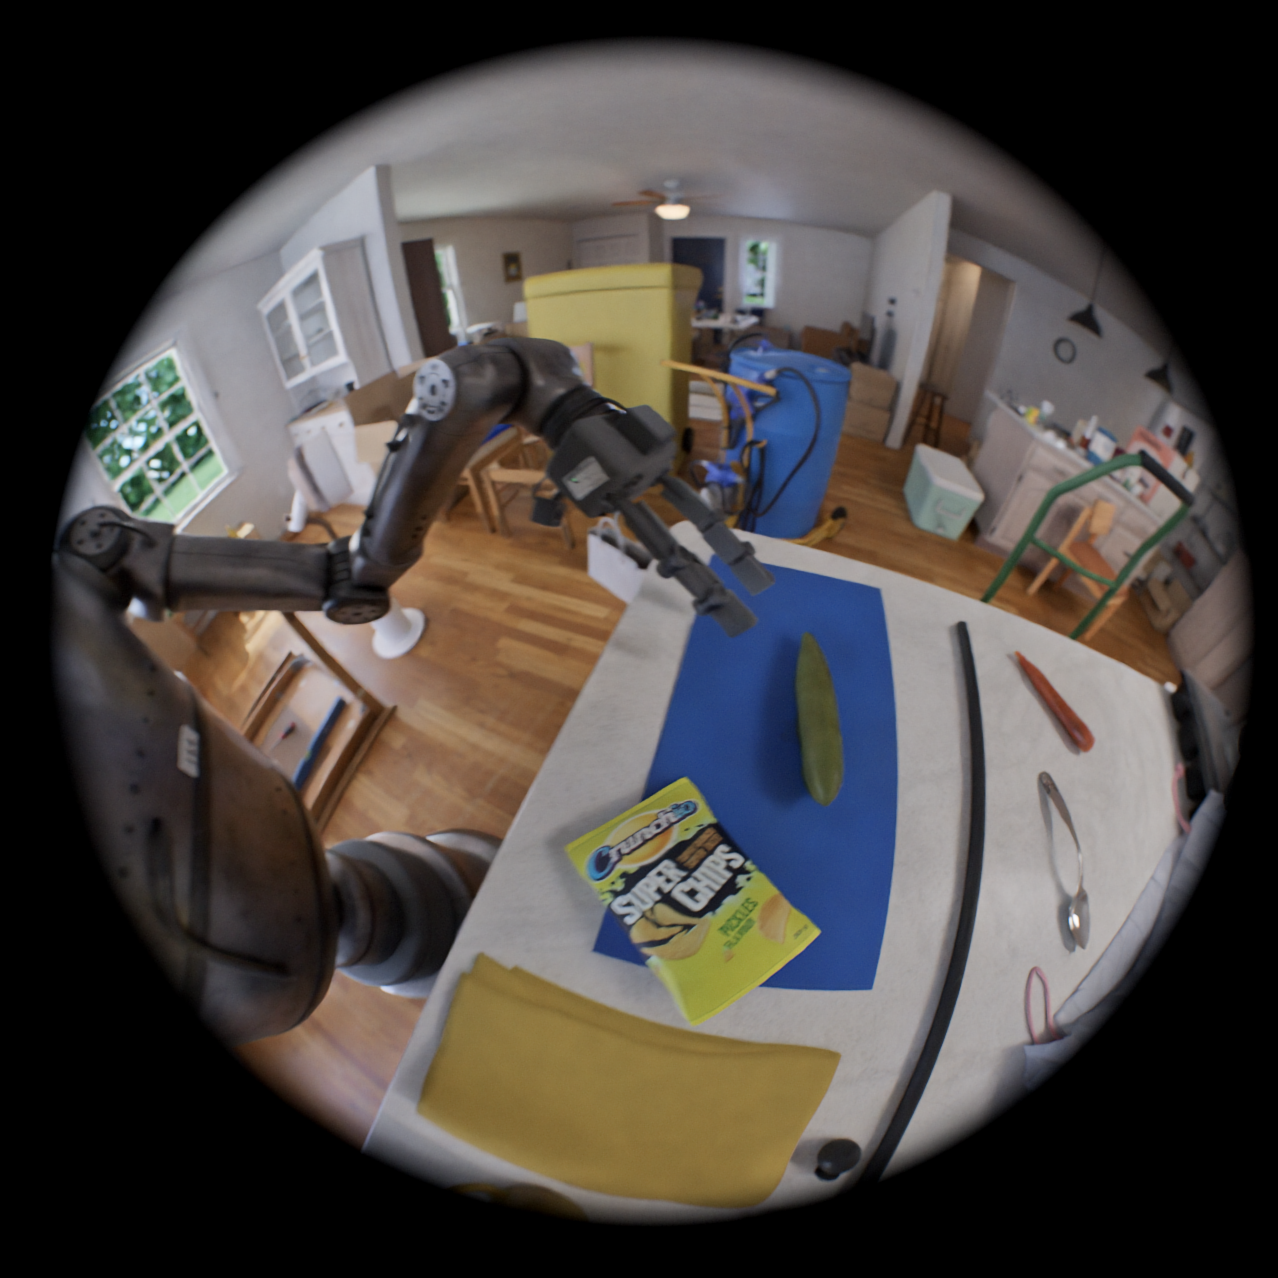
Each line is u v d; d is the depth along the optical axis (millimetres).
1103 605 502
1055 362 1847
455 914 540
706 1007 162
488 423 258
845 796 279
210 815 139
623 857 234
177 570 187
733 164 1434
